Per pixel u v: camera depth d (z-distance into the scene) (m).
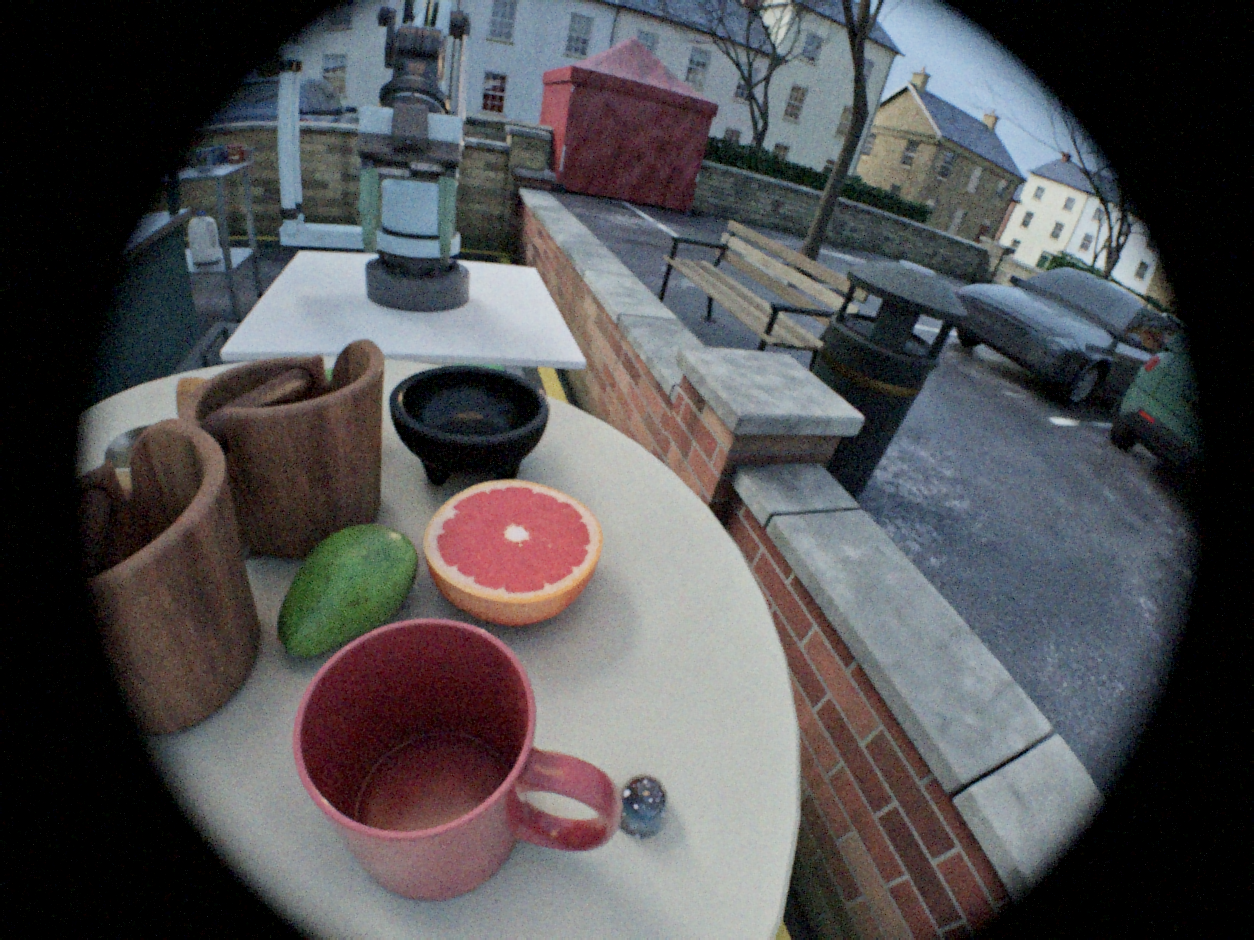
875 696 0.844
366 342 0.313
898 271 1.934
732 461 1.194
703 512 0.443
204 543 0.180
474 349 0.639
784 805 0.251
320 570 0.246
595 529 0.331
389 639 0.185
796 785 0.262
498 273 0.925
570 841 0.202
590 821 0.205
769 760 0.271
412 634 0.190
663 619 0.337
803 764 1.026
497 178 4.308
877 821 0.828
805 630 1.020
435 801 0.216
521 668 0.182
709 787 0.252
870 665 0.822
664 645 0.320
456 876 0.167
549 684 0.282
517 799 0.168
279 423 0.239
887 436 2.257
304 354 0.549
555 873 0.206
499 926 0.184
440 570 0.277
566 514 0.337
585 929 0.190
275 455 0.250
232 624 0.213
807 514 1.103
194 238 2.365
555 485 0.429
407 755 0.229
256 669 0.245
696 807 0.243
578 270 2.469
